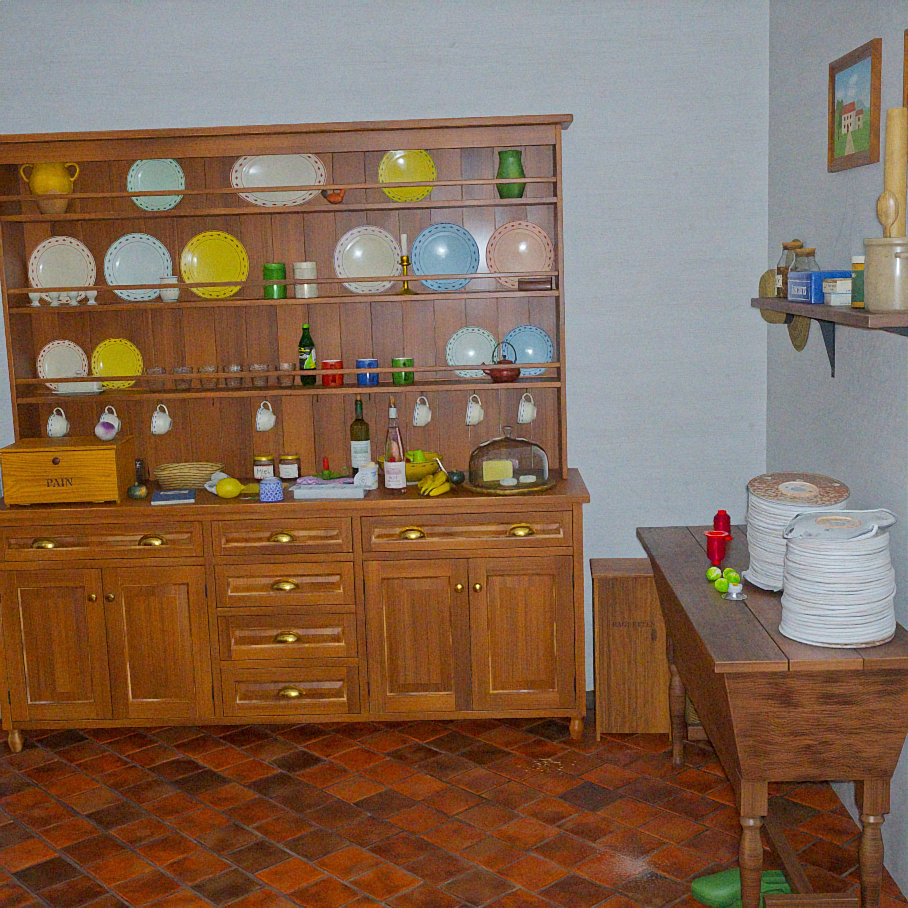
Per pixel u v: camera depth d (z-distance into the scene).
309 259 4.637
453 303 4.652
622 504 4.773
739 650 2.835
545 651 4.338
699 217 4.594
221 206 4.613
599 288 4.643
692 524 4.780
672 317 4.655
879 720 2.836
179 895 3.400
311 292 4.495
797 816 3.747
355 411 4.644
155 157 4.366
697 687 3.486
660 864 3.482
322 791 4.050
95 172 4.603
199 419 4.744
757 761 2.880
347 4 4.499
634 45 4.501
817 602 2.840
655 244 4.613
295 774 4.192
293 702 4.386
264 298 4.529
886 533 2.843
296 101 4.558
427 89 4.541
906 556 3.178
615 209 4.596
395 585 4.314
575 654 4.335
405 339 4.678
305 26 4.515
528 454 4.738
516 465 4.746
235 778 4.162
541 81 4.528
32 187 4.439
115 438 4.461
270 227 4.621
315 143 4.347
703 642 2.906
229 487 4.331
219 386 4.671
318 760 4.291
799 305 3.325
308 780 4.126
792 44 4.162
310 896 3.371
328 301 4.438
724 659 2.776
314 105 4.559
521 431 4.724
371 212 4.605
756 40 4.489
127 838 3.752
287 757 4.325
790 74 4.200
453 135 4.332
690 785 3.992
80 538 4.312
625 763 4.179
